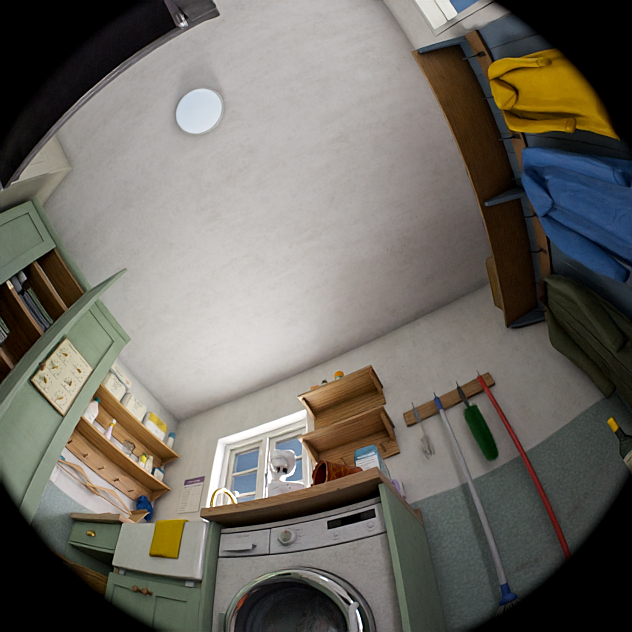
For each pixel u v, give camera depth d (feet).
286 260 6.461
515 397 4.312
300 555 2.365
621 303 2.521
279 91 4.789
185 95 4.579
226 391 8.157
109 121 4.662
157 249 6.173
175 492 6.226
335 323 7.238
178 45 4.057
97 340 5.215
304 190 5.776
